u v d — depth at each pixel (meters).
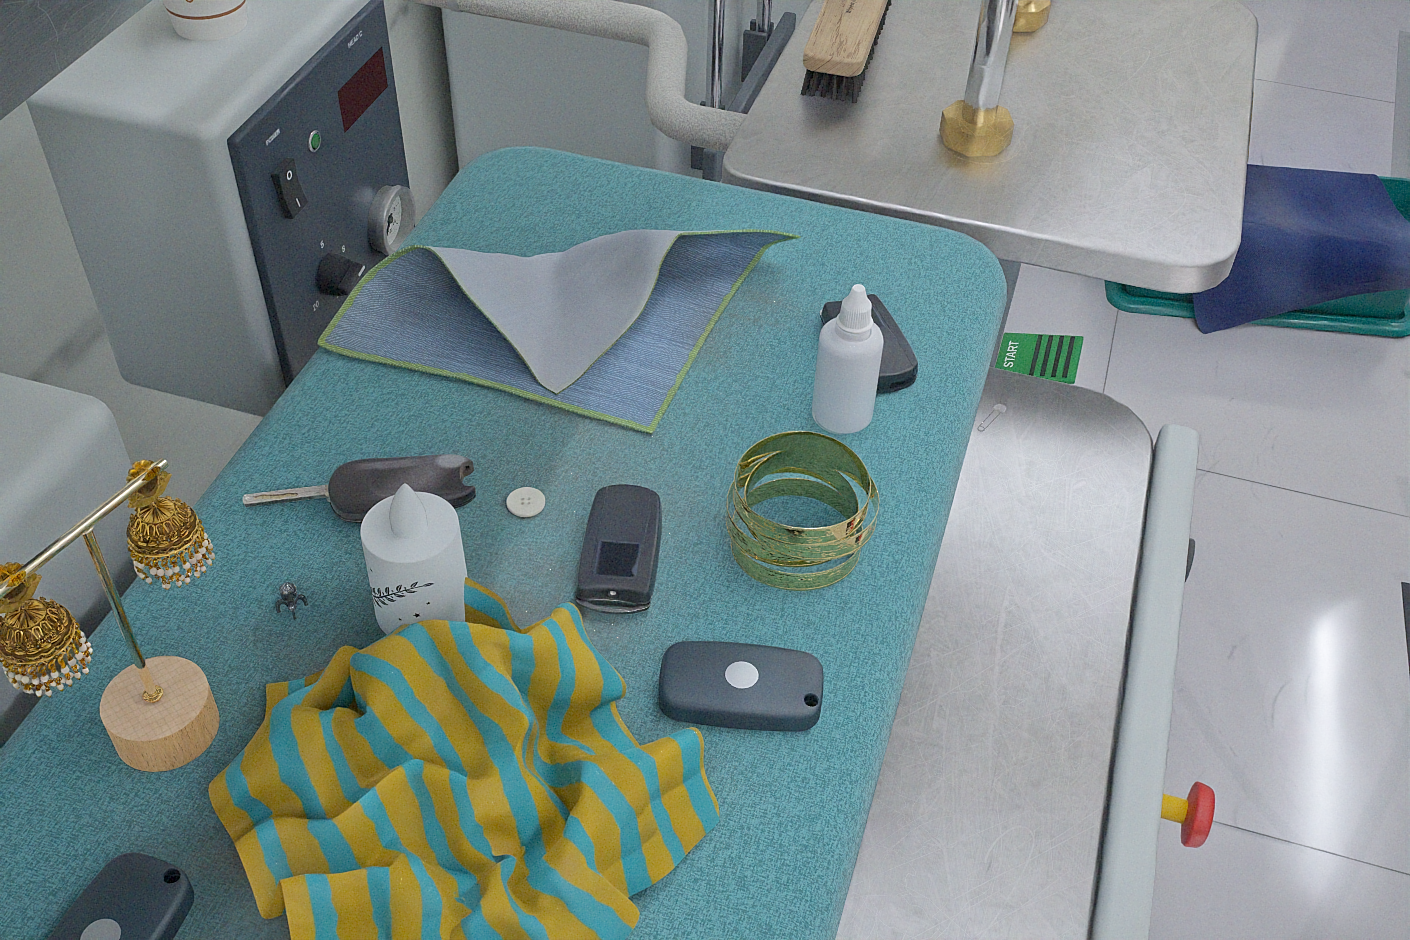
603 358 0.823
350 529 0.730
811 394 0.813
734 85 2.118
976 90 1.148
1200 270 1.082
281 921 0.579
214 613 0.690
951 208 1.119
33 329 1.269
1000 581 0.987
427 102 1.921
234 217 0.950
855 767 0.642
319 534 0.727
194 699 0.625
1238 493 2.076
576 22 1.536
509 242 0.907
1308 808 1.706
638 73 1.767
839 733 0.651
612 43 1.750
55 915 0.578
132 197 0.957
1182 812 0.889
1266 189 2.344
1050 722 0.905
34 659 0.542
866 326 0.747
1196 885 1.630
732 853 0.606
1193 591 1.942
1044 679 0.929
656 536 0.712
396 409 0.795
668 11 1.715
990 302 0.883
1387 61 2.986
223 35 0.975
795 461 0.733
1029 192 1.138
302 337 1.060
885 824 0.850
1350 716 1.802
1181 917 1.601
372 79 1.069
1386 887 1.635
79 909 0.564
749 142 1.178
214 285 0.991
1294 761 1.752
